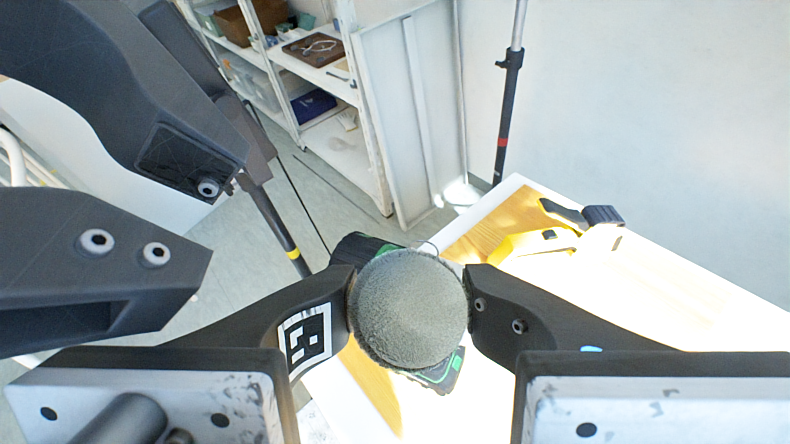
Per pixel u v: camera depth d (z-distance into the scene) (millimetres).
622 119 987
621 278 548
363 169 1761
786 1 631
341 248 342
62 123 1225
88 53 72
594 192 1202
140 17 293
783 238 844
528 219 654
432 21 1184
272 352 56
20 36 68
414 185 1517
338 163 1823
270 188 1934
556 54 1030
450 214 1624
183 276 54
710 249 999
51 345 51
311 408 692
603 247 532
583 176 1200
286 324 89
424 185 1562
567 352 53
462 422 443
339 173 1943
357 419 465
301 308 94
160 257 51
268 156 443
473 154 1598
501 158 974
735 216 900
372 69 1119
